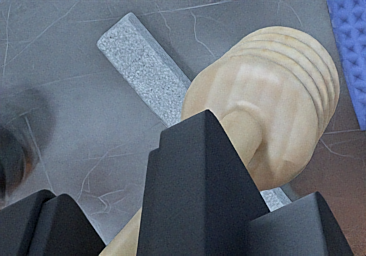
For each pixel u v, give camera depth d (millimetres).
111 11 335
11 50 342
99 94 346
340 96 339
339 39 330
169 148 79
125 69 324
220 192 73
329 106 133
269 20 332
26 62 343
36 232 81
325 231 71
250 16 332
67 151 354
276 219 75
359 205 353
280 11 330
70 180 358
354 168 348
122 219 362
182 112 123
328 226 74
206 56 338
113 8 334
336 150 346
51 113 349
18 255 76
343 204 354
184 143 78
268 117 118
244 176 86
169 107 328
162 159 78
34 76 345
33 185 360
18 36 340
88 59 341
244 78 118
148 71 324
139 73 324
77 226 87
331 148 346
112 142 352
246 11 331
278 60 122
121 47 322
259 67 117
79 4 335
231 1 331
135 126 349
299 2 329
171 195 71
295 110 117
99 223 363
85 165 355
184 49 338
